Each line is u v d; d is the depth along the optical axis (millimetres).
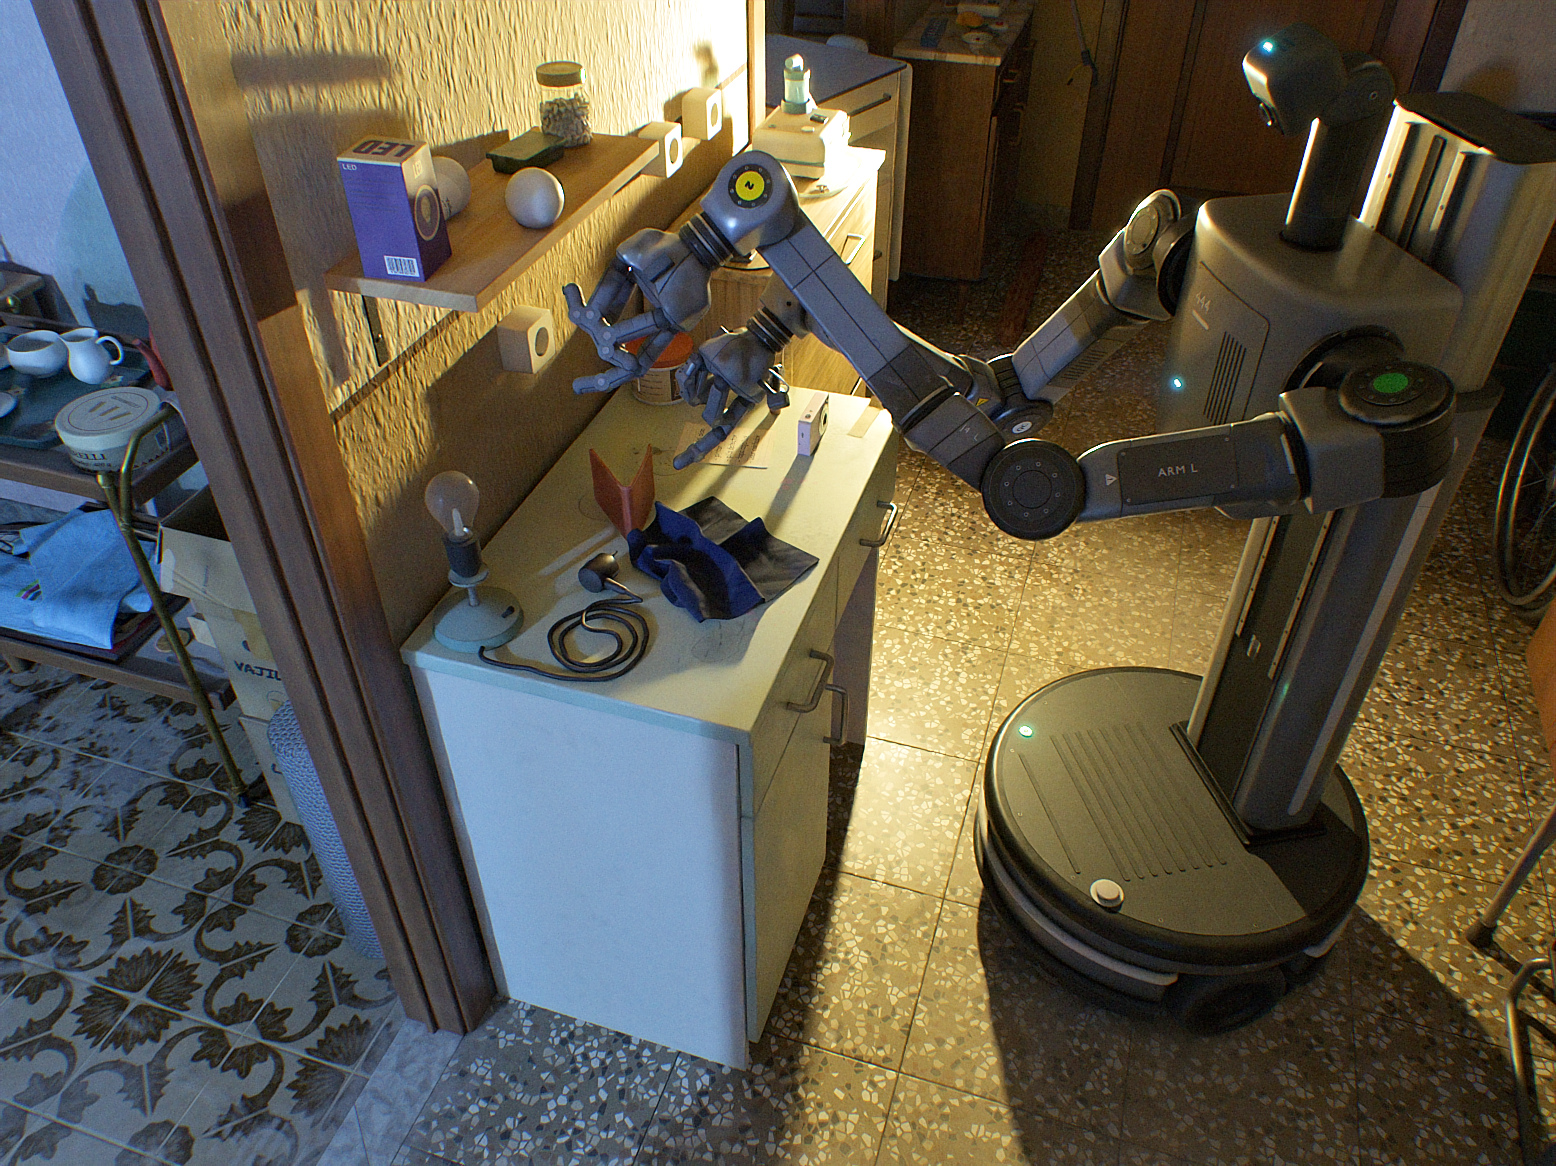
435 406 1412
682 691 1355
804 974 1927
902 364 1268
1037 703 2037
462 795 1577
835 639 2166
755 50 2182
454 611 1421
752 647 1412
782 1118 1743
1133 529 2860
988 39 3213
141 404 1829
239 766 2276
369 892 1649
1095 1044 1832
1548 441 2798
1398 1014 1871
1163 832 1820
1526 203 1197
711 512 1619
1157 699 2045
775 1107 1756
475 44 1342
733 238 1231
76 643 2130
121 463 1795
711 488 1669
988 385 1705
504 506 1628
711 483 1678
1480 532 2849
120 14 907
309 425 1175
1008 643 2545
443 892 1652
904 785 2237
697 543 1538
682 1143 1715
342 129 1155
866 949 1963
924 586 2694
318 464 1200
